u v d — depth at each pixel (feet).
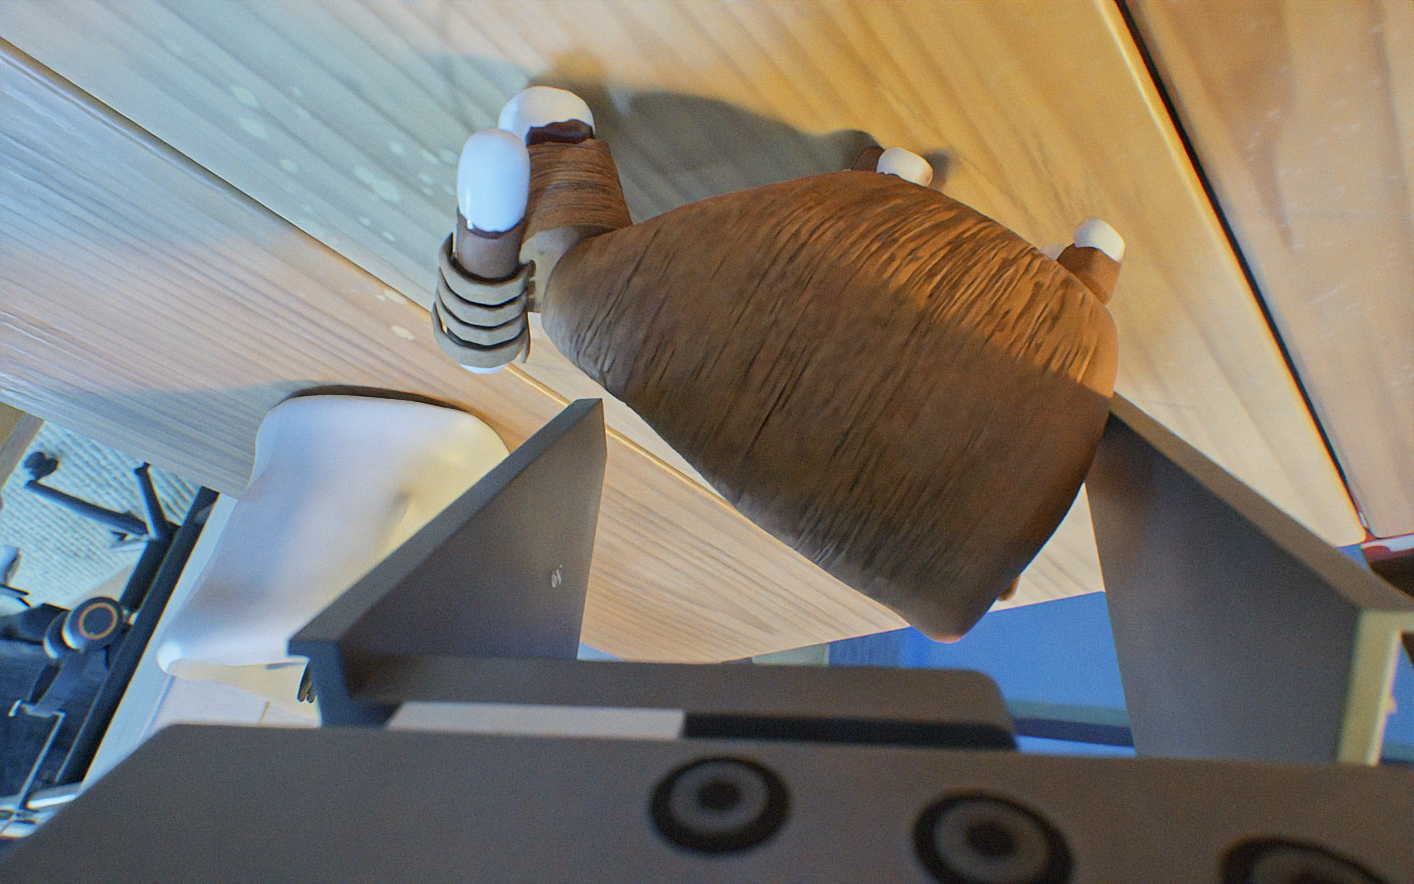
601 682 0.222
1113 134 0.466
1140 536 0.352
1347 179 0.477
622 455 0.801
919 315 0.373
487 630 0.307
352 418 0.716
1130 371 0.635
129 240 0.606
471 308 0.428
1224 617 0.277
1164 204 0.503
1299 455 0.707
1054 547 0.885
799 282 0.378
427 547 0.271
